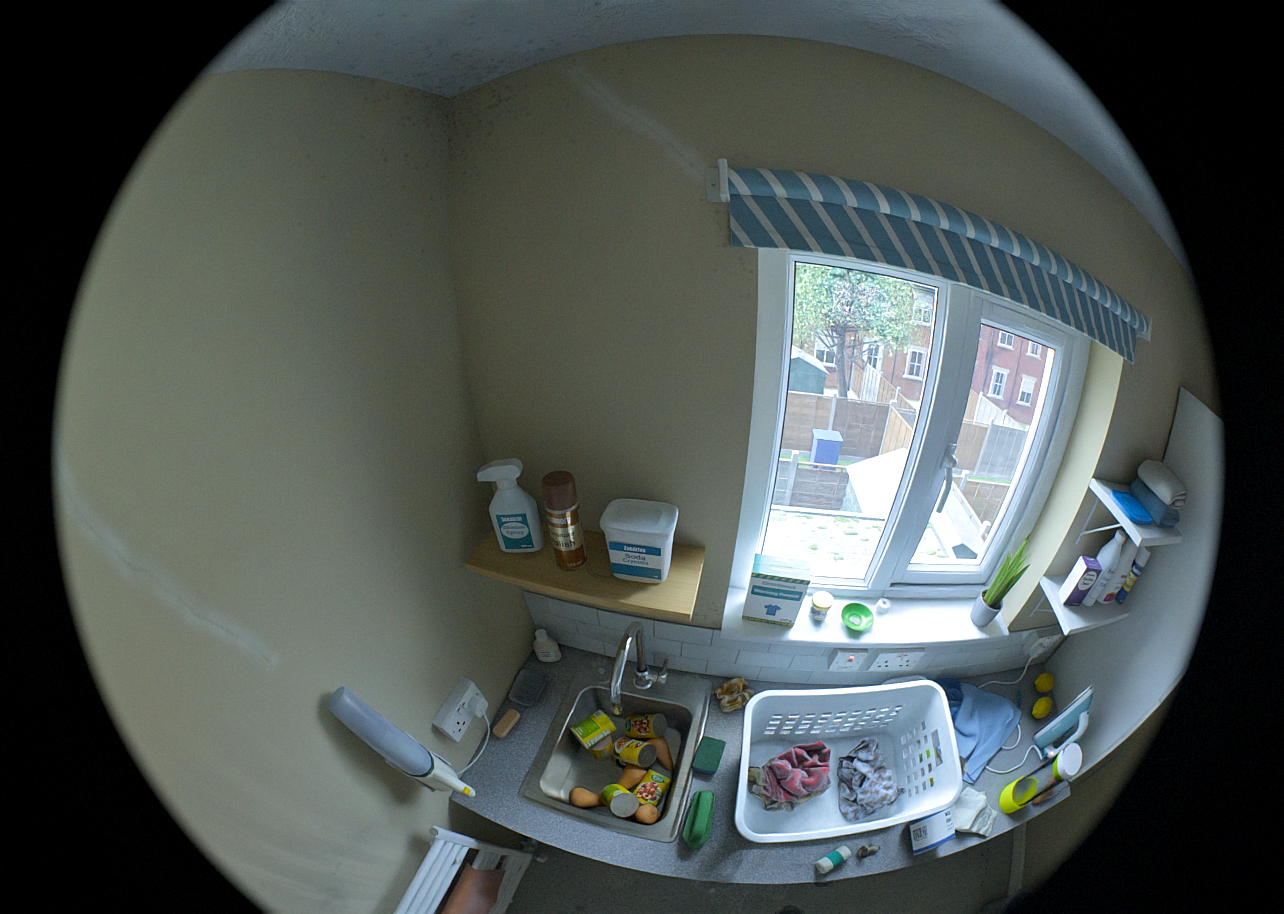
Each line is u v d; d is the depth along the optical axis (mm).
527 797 641
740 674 946
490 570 710
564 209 515
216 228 156
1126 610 278
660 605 630
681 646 941
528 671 985
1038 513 597
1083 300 266
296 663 330
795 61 292
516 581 699
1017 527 645
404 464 577
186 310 156
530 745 782
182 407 180
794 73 306
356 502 477
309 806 237
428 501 643
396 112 335
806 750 644
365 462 491
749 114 370
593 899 748
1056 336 418
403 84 309
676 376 610
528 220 537
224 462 249
